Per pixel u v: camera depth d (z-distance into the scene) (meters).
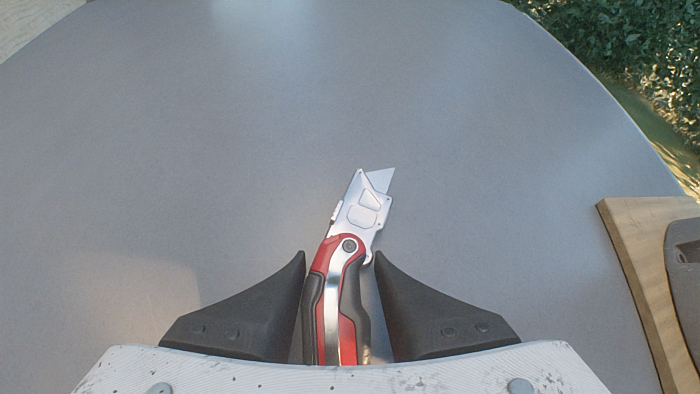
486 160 0.202
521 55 0.351
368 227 0.146
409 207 0.171
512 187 0.191
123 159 0.166
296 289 0.105
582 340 0.130
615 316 0.140
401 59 0.269
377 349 0.125
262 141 0.186
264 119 0.198
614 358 0.123
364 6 0.358
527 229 0.172
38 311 0.099
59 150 0.163
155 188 0.157
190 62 0.238
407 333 0.070
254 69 0.234
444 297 0.085
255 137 0.188
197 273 0.133
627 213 0.180
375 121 0.208
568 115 0.274
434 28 0.341
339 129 0.199
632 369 0.118
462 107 0.236
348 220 0.146
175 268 0.132
